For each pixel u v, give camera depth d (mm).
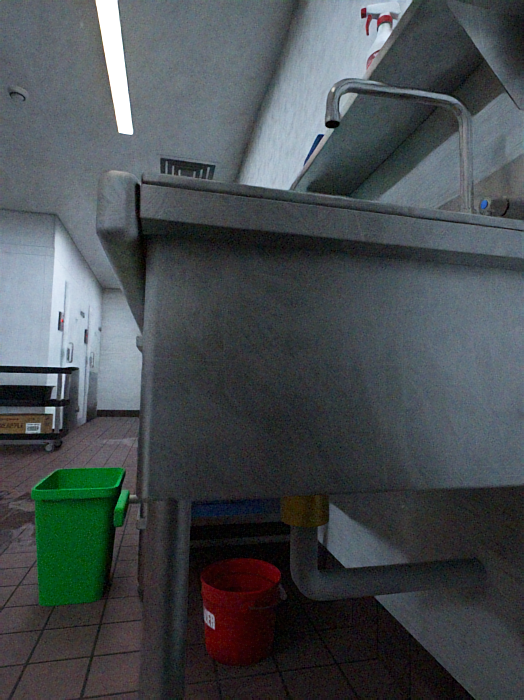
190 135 3462
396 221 410
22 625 1292
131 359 9157
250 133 3416
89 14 2340
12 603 1418
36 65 2728
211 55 2613
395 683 1075
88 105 3113
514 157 779
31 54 2637
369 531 1254
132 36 2483
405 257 445
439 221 421
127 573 1658
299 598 1493
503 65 742
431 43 820
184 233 388
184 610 386
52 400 4378
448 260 453
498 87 825
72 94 2997
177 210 362
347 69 1554
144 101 3055
